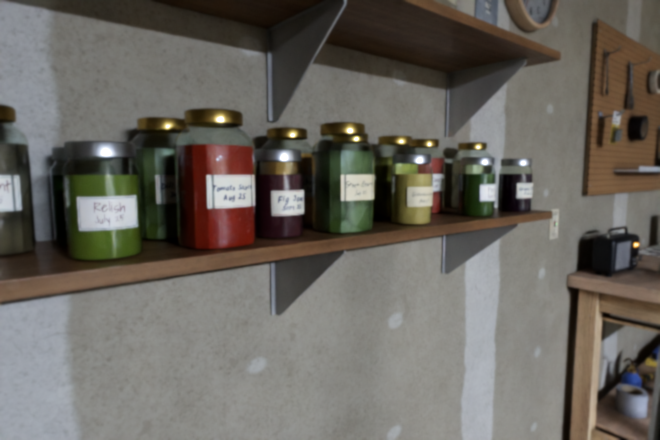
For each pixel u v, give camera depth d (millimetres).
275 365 877
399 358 1127
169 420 745
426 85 1107
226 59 758
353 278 997
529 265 1548
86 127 629
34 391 615
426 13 723
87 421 662
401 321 1120
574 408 1807
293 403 915
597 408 1921
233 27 761
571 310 1825
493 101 1312
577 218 1786
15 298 385
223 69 756
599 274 1748
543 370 1696
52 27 594
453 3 928
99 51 632
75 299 638
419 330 1171
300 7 696
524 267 1526
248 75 787
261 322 848
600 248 1723
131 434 706
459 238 1168
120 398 690
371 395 1069
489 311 1397
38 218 601
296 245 576
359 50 940
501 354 1471
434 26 787
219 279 783
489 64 1057
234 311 808
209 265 500
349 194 659
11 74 569
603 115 1812
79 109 622
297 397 921
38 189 598
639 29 2074
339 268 967
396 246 1083
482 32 821
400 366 1132
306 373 931
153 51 680
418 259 1143
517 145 1425
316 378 950
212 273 774
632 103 1955
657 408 516
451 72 1142
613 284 1633
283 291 833
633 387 1916
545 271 1635
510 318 1491
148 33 673
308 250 590
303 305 911
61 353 633
